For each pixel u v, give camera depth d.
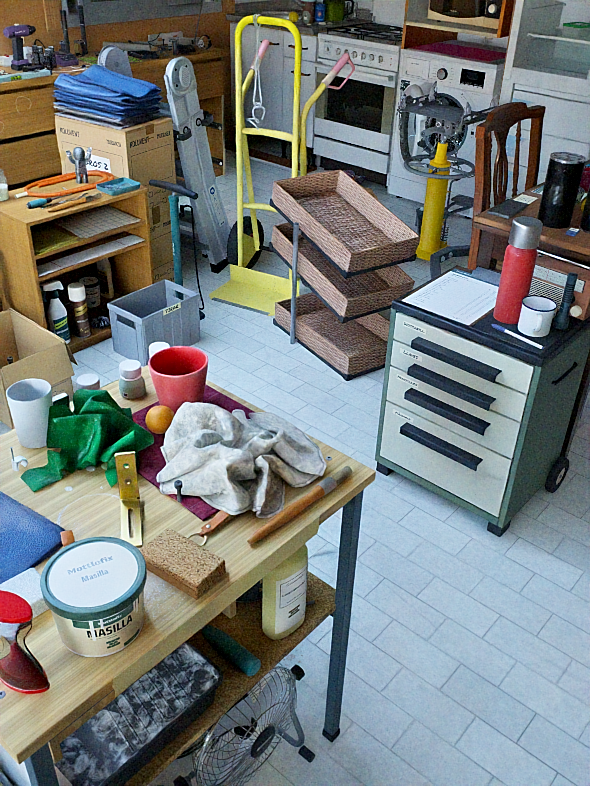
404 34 4.249
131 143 2.999
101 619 0.907
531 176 2.957
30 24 4.037
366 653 1.868
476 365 1.986
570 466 2.516
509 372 1.956
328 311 3.374
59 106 3.107
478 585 2.066
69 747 1.185
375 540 2.196
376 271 3.082
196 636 1.372
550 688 1.803
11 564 1.064
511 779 1.613
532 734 1.701
